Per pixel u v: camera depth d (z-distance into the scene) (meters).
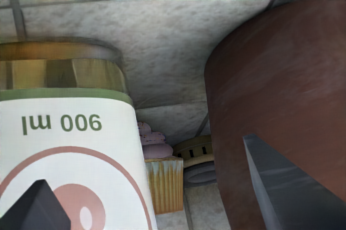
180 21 0.216
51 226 0.071
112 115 0.198
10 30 0.196
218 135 0.227
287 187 0.056
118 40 0.220
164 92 0.279
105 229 0.175
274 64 0.206
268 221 0.064
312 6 0.211
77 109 0.192
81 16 0.198
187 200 0.419
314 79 0.195
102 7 0.196
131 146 0.198
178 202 0.291
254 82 0.209
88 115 0.192
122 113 0.202
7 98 0.184
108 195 0.182
